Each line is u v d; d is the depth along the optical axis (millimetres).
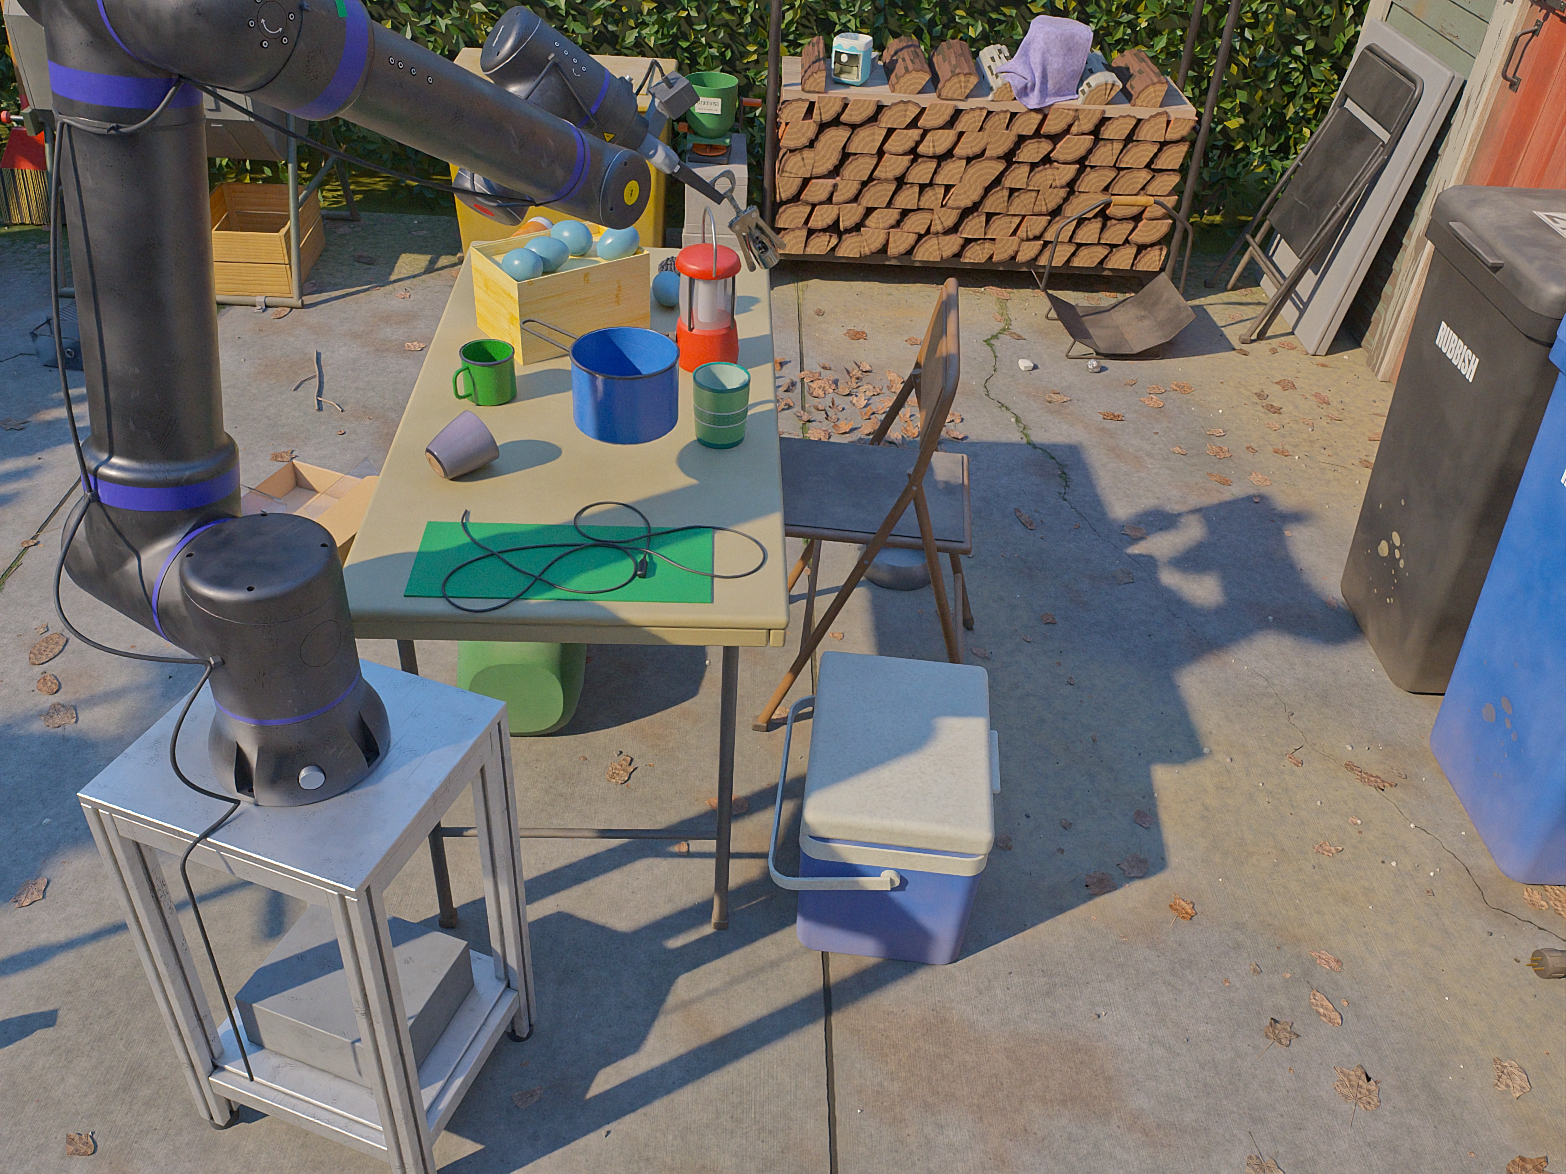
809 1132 1911
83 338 1325
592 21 4246
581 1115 1912
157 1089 1910
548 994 2072
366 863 1407
